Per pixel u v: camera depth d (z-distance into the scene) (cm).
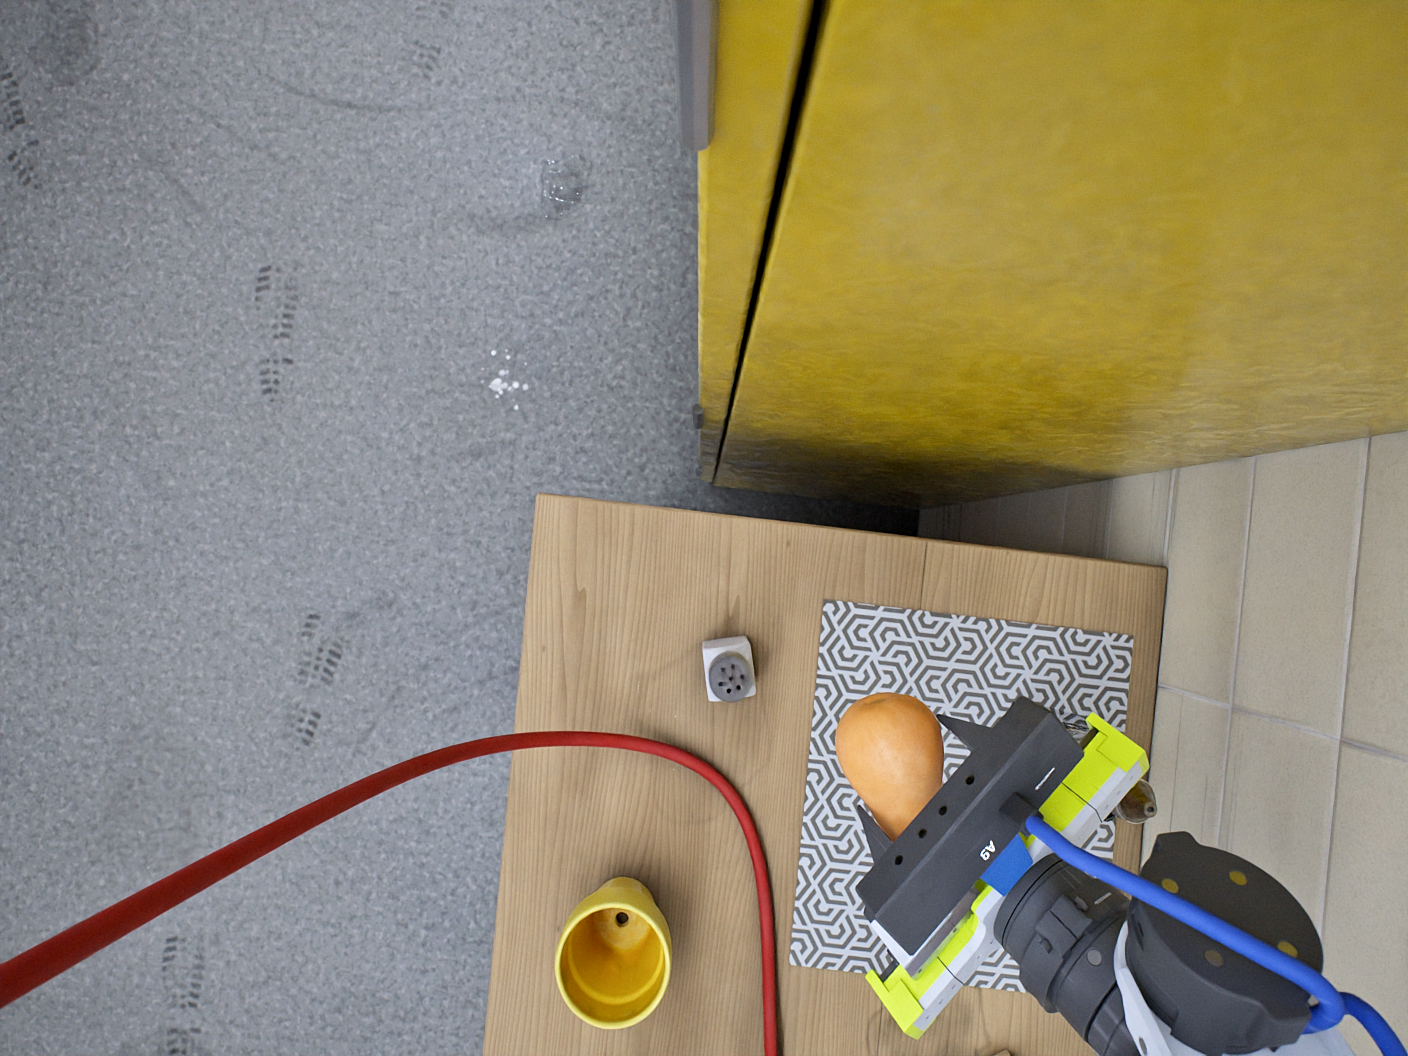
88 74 165.5
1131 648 75.4
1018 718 37.0
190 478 165.5
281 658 165.5
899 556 75.5
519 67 165.5
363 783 48.7
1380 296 30.7
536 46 165.5
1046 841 32.4
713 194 29.6
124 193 165.5
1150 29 17.8
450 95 165.5
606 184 165.5
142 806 165.5
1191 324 36.2
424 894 165.5
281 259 165.5
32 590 165.5
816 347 47.7
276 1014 165.5
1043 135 22.5
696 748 75.5
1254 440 59.1
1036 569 75.5
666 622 75.5
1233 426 55.4
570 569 75.5
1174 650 73.8
